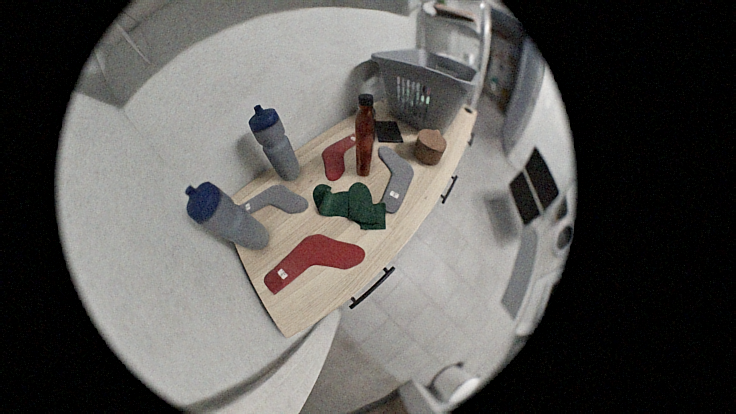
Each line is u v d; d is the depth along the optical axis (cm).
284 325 24.1
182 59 17.7
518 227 63.5
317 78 42.6
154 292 8.9
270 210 41.8
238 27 20.4
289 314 25.6
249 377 8.9
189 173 35.4
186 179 35.5
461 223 97.5
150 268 10.7
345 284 27.5
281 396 7.2
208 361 7.3
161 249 14.9
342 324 81.5
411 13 36.2
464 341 37.8
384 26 38.3
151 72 13.9
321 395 42.0
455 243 90.7
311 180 44.7
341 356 65.4
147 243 12.5
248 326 19.9
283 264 32.1
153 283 9.6
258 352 15.4
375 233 32.3
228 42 21.9
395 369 47.3
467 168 123.9
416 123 46.3
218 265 27.4
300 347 22.7
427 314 68.2
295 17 25.0
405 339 62.0
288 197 42.4
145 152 20.3
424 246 99.0
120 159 11.7
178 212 24.9
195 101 26.3
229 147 39.9
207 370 5.8
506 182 95.0
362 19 33.0
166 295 10.4
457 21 23.6
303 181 45.2
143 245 11.5
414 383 28.8
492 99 178.7
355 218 34.1
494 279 55.8
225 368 8.0
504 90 124.9
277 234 37.2
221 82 27.7
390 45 47.0
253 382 8.3
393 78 39.7
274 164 39.3
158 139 24.2
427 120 41.0
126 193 11.8
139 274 8.2
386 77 41.8
